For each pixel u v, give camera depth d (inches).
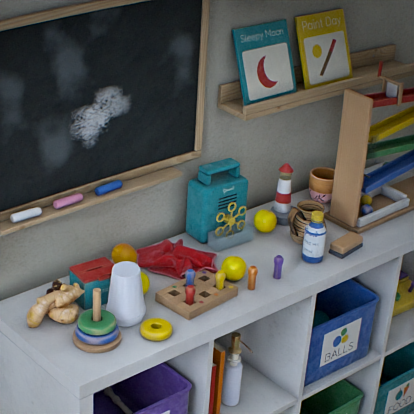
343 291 121.21
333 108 120.59
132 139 102.32
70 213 102.47
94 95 96.54
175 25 98.55
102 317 94.88
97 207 104.40
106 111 98.44
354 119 108.24
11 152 93.62
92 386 91.37
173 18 97.95
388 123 114.07
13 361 99.00
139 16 95.22
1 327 98.51
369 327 118.41
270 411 112.21
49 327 97.27
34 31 88.65
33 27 88.37
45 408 97.04
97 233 106.12
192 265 107.11
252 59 106.04
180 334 97.18
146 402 109.89
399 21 120.73
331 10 111.72
